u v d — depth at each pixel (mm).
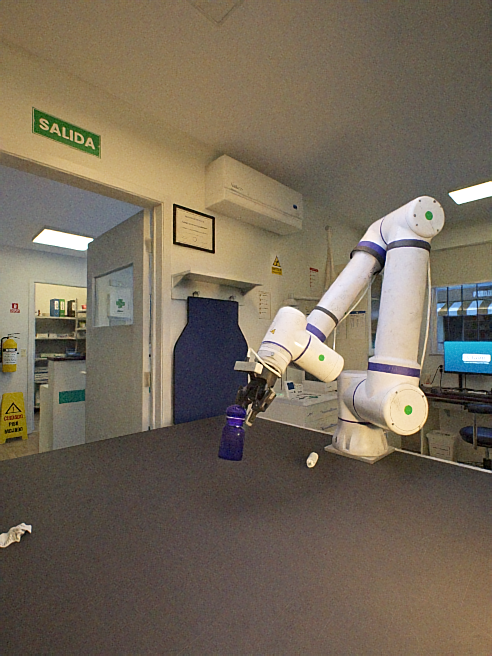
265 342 945
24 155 1424
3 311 4210
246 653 438
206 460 1138
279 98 1667
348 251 3445
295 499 860
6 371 4101
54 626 480
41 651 442
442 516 777
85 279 4918
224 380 2156
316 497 871
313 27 1288
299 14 1237
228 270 2258
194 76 1527
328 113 1779
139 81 1556
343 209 3094
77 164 1575
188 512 796
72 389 3331
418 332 1037
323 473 1027
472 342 3102
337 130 1923
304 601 525
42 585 560
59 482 965
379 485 942
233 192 2033
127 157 1765
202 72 1504
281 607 514
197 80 1551
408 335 1021
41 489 920
